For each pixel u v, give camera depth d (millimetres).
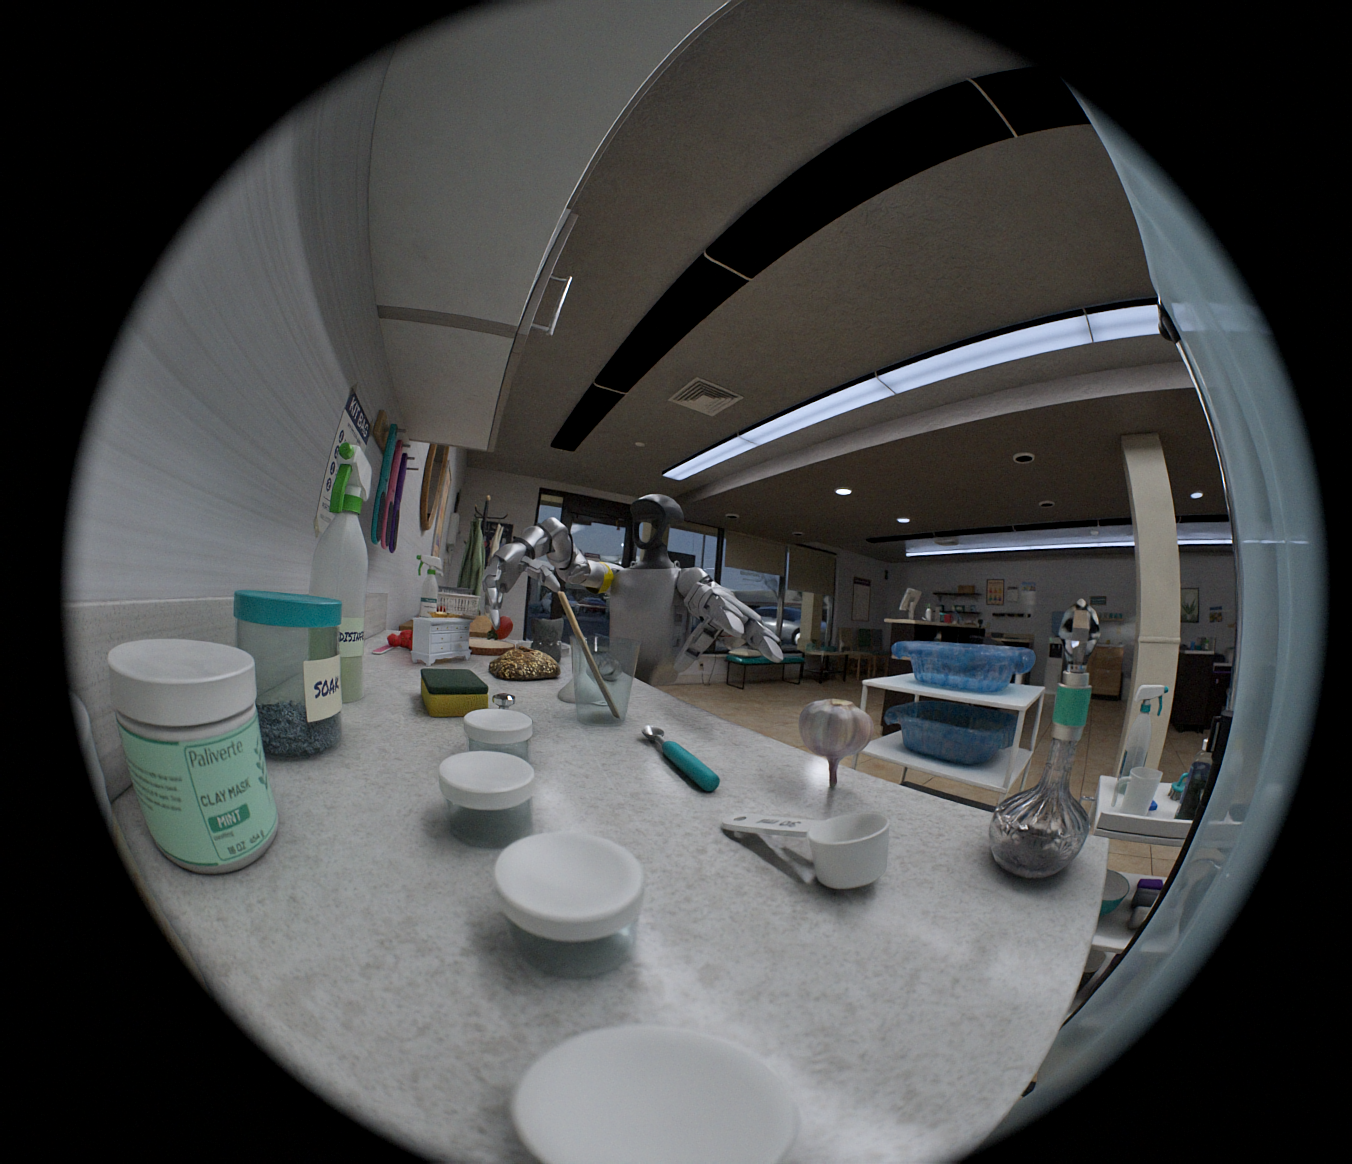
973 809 200
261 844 65
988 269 848
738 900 136
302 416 257
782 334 1630
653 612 907
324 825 110
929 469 2606
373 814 139
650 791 246
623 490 4622
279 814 96
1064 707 129
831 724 240
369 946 59
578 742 326
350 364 339
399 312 367
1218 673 1303
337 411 352
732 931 115
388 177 134
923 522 4065
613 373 2016
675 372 2077
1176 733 1626
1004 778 953
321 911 60
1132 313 541
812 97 376
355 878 89
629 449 3328
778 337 1659
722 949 104
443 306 383
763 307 1449
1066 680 132
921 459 2466
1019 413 1537
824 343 1645
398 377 543
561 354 1882
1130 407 988
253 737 83
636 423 2799
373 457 579
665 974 89
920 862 152
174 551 88
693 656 565
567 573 862
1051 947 59
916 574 7540
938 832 180
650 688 601
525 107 112
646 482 4263
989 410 1678
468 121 107
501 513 4017
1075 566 4616
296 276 127
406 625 1042
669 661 926
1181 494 1354
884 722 3175
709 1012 72
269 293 104
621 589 967
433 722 302
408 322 396
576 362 1973
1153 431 1017
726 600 491
